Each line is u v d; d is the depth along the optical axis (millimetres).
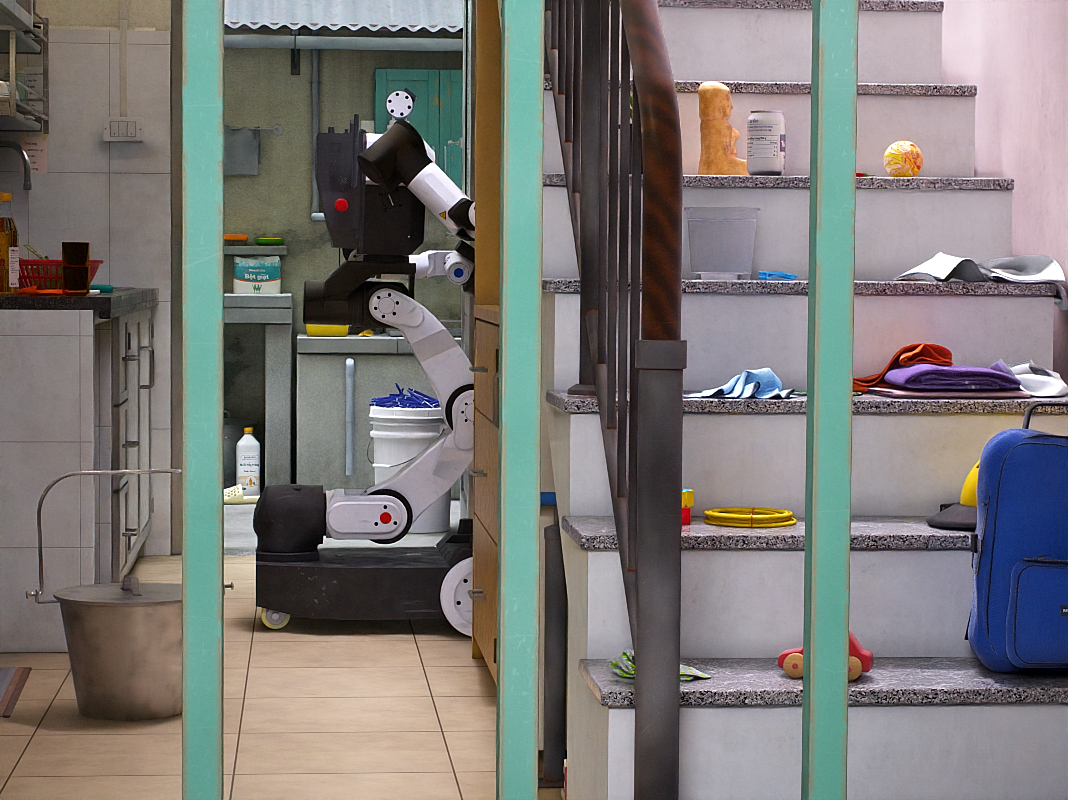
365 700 5334
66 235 7839
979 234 4414
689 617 3623
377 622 6491
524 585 902
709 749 3375
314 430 9778
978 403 3892
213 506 890
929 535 3635
